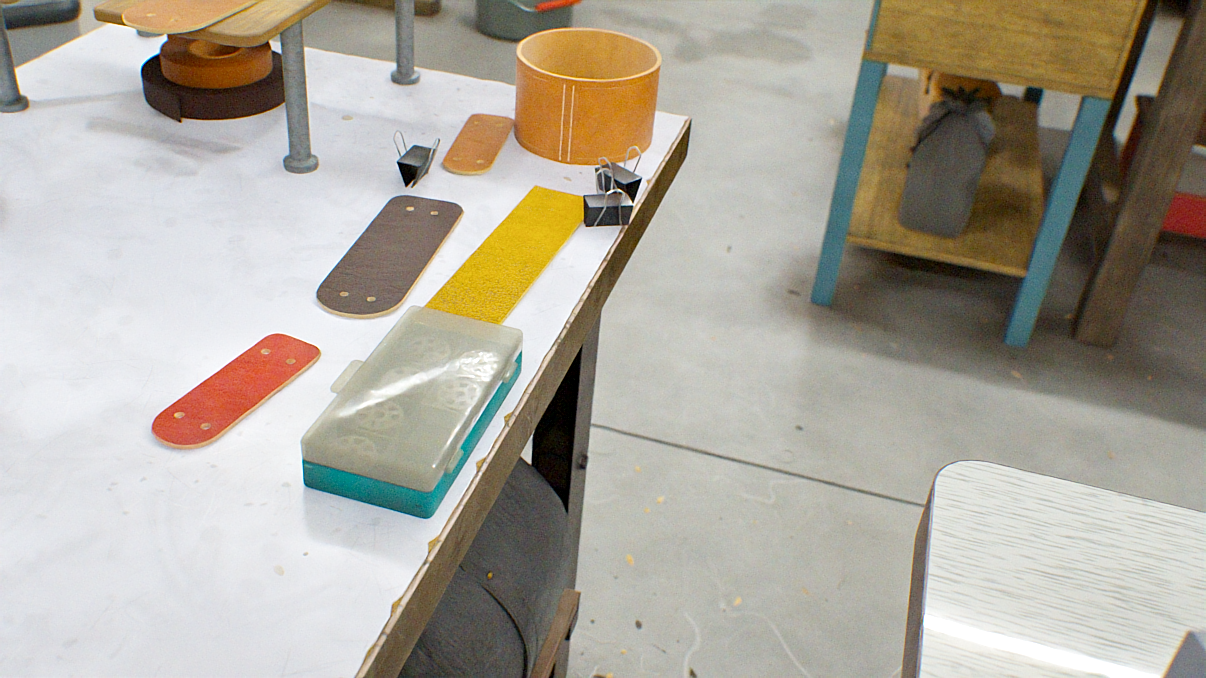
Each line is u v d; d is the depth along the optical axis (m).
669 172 0.953
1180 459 1.879
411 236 0.794
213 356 0.670
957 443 1.877
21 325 0.684
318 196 0.839
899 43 1.900
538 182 0.879
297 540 0.553
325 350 0.682
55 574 0.526
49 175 0.840
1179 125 1.894
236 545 0.548
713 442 1.839
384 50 3.144
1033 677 0.512
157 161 0.868
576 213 0.836
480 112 0.980
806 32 3.481
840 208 2.084
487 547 0.930
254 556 0.543
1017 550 0.579
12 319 0.688
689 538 1.656
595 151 0.903
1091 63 1.828
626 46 0.959
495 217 0.830
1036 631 0.535
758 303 2.192
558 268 0.776
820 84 3.139
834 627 1.534
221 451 0.602
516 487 0.991
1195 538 0.594
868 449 1.849
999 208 2.242
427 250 0.779
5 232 0.770
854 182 2.050
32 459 0.588
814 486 1.767
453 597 0.879
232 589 0.525
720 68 3.191
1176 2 3.976
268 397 0.639
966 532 0.587
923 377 2.025
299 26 0.812
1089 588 0.560
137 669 0.485
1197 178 2.788
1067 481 0.625
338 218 0.814
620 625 1.514
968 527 0.590
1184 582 0.567
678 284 2.231
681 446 1.830
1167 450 1.896
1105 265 2.055
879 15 1.886
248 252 0.768
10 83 0.914
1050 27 1.818
